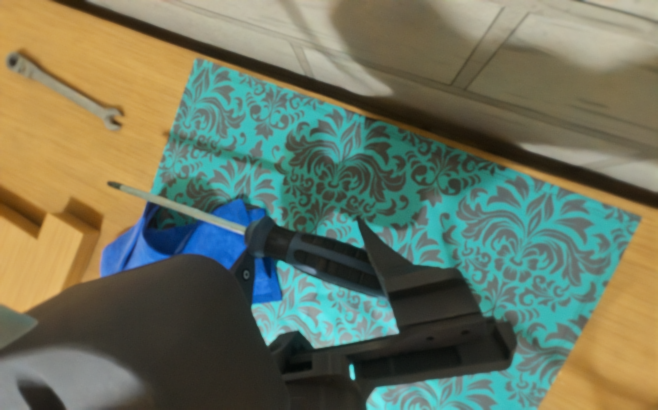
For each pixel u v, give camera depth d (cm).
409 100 20.7
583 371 19.3
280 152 23.2
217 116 24.3
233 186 24.1
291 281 23.3
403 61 15.9
